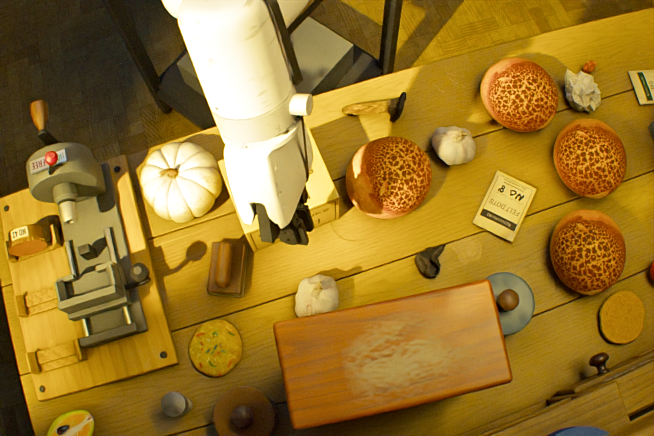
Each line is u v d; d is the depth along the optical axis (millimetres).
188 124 1775
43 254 883
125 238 886
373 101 952
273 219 642
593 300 857
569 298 859
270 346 854
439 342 592
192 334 862
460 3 1867
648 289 858
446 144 883
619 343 829
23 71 1850
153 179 859
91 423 807
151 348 841
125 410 833
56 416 831
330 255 888
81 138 1775
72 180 822
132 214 896
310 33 1561
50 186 816
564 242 829
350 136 937
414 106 948
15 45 1881
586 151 850
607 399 611
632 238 880
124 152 1758
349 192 879
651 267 846
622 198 898
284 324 601
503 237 880
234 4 489
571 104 936
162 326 850
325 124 943
